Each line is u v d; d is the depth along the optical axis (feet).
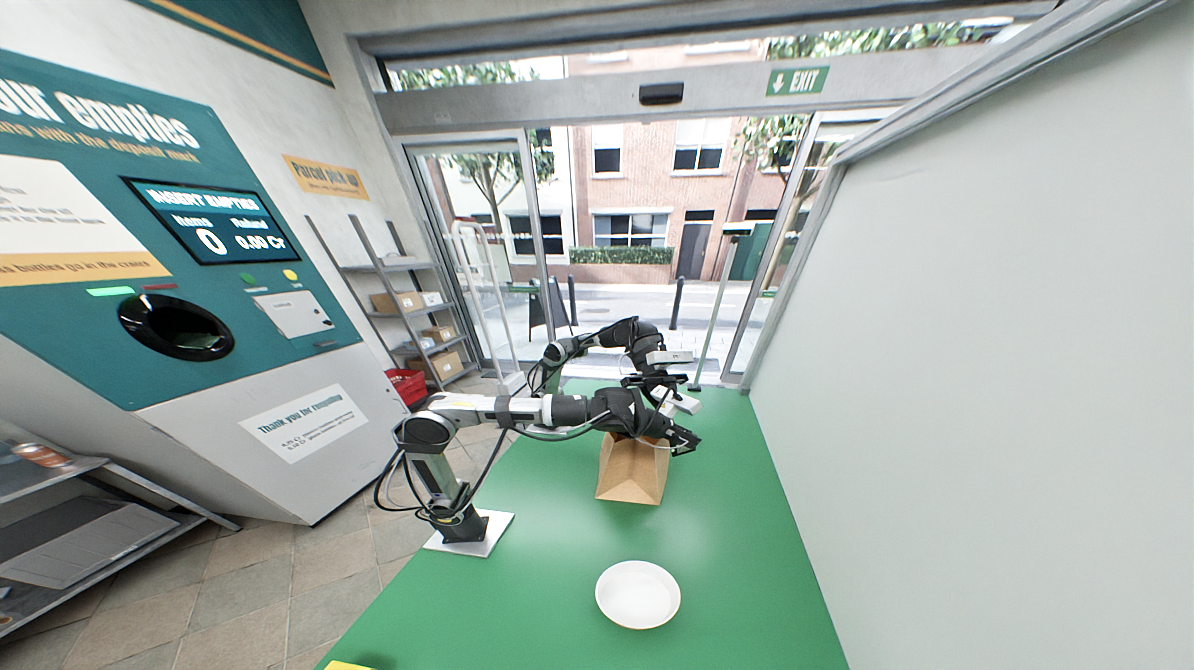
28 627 4.058
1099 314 0.923
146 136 3.028
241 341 3.959
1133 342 0.844
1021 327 1.125
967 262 1.390
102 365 3.019
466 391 10.444
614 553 2.257
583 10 5.567
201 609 4.252
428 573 2.124
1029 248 1.146
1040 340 1.059
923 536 1.359
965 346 1.326
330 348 5.005
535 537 2.381
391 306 8.206
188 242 3.385
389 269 7.519
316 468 5.126
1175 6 0.882
